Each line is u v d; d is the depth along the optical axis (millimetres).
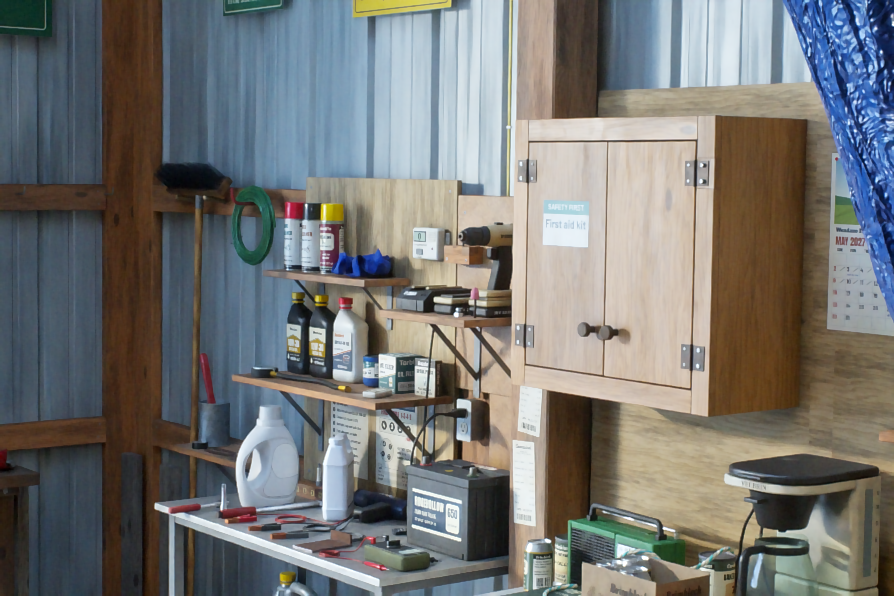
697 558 3843
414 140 4729
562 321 3770
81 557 5995
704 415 3437
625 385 3617
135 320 5998
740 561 3236
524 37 4063
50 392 5884
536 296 3838
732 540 3757
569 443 4090
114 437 5999
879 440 3267
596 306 3681
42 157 5830
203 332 5696
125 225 5971
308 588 4899
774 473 3223
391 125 4813
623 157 3599
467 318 4130
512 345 3910
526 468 4107
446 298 4216
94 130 5918
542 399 4054
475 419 4435
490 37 4446
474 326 4098
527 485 4107
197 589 5787
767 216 3496
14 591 5406
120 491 6027
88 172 5915
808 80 3610
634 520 3832
